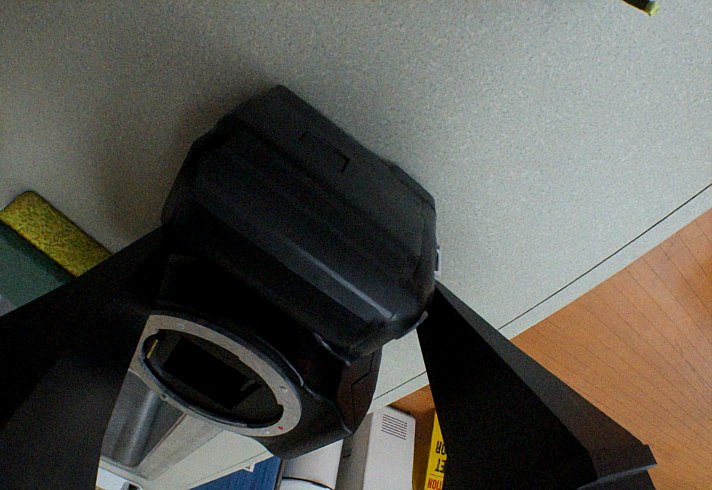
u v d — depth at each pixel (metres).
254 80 0.114
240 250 0.081
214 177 0.075
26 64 0.113
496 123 0.114
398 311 0.089
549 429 0.075
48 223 0.157
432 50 0.102
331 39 0.103
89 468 0.067
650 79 0.095
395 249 0.092
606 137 0.110
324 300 0.086
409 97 0.113
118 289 0.067
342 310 0.087
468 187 0.131
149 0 0.098
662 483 2.863
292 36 0.103
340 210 0.087
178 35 0.105
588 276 0.150
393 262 0.090
